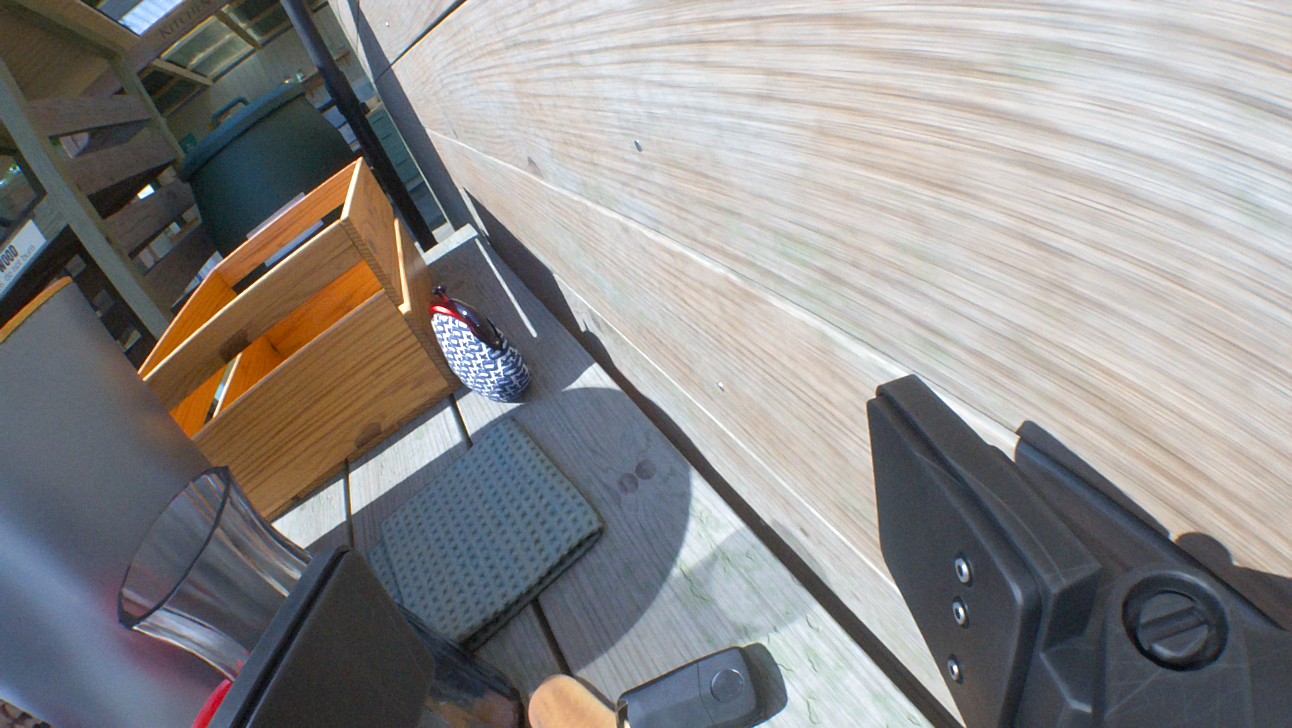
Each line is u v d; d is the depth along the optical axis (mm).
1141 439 66
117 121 1048
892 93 80
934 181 83
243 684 54
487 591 329
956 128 73
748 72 111
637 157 190
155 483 251
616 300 345
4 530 156
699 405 314
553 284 543
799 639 248
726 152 138
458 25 294
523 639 308
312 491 515
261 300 412
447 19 309
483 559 350
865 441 158
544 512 359
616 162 211
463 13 271
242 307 406
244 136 1125
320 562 76
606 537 341
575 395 456
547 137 272
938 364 109
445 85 448
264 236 704
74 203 748
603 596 310
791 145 113
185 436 310
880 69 79
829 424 175
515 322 588
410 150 1737
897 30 71
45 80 989
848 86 88
